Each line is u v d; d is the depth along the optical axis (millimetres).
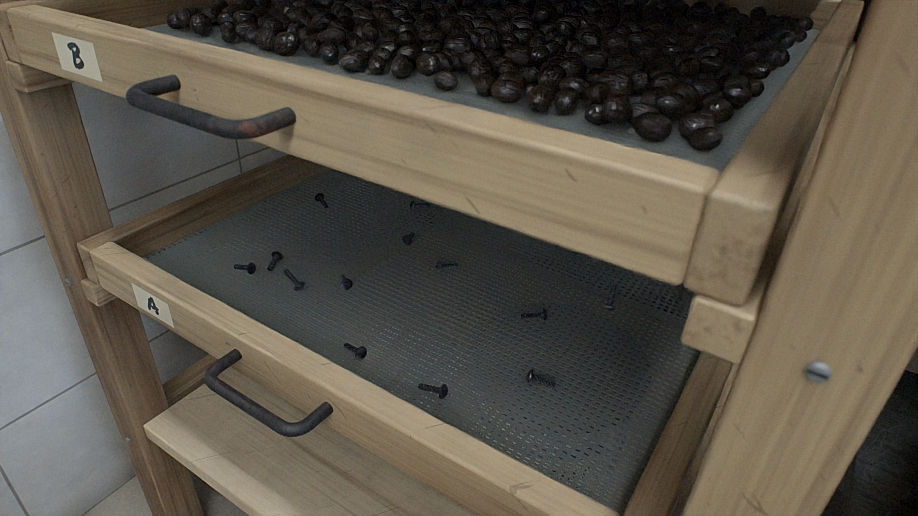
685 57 401
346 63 392
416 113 248
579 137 229
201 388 711
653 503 324
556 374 457
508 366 457
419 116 247
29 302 655
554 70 364
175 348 849
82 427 760
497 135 231
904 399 644
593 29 470
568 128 324
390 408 377
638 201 210
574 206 225
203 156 787
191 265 556
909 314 175
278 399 702
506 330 493
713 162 292
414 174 262
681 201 201
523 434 406
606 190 215
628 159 213
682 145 309
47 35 389
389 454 383
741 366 215
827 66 345
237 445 643
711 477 242
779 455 220
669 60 420
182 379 722
